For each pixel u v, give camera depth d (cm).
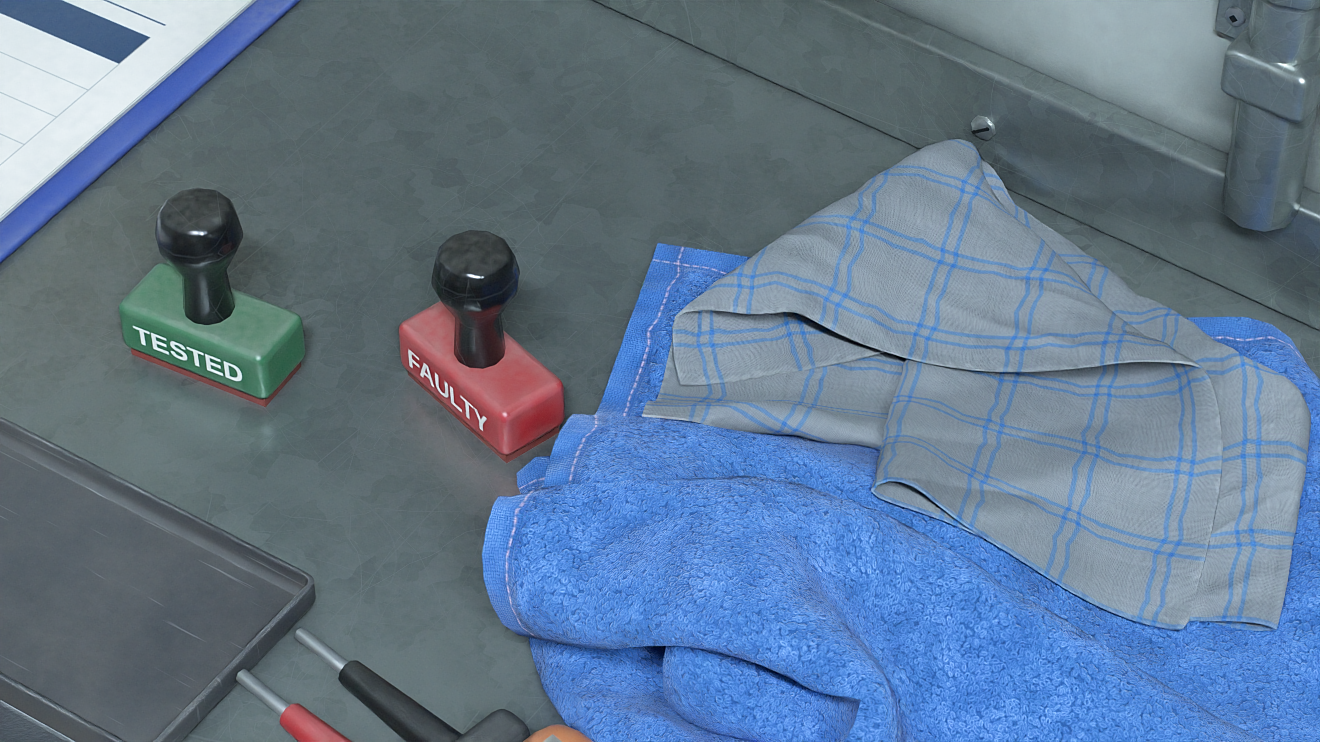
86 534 84.4
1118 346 85.9
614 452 81.2
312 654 81.9
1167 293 91.3
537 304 91.1
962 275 89.2
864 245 89.2
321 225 93.5
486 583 78.0
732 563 75.1
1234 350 85.3
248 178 95.0
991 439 85.1
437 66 98.6
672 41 99.5
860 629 76.8
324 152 95.8
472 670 81.5
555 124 96.7
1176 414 85.4
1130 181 91.1
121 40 98.9
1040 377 87.8
